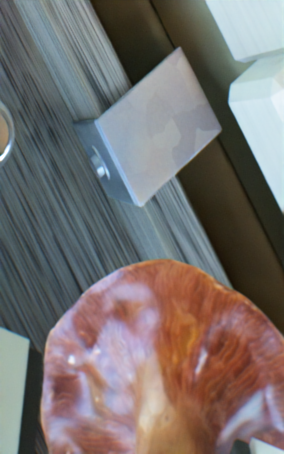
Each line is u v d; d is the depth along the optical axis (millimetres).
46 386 115
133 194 355
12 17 423
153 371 106
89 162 425
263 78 294
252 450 92
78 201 422
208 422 107
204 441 105
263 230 463
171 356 107
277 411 108
